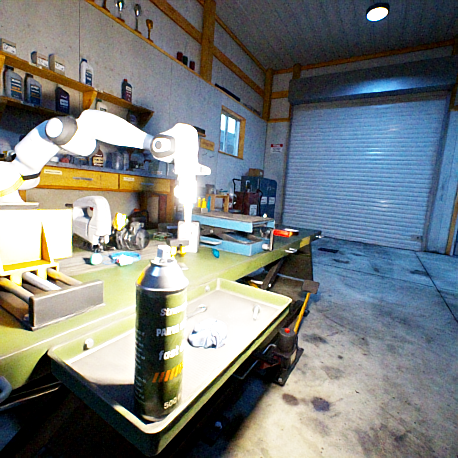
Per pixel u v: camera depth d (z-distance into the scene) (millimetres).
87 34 2494
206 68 4093
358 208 5228
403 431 922
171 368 319
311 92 5252
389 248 4804
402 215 4842
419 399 1082
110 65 2729
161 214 3322
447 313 2006
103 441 799
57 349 393
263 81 6117
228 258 952
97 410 322
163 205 3292
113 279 650
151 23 3106
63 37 2323
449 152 4473
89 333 436
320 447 838
